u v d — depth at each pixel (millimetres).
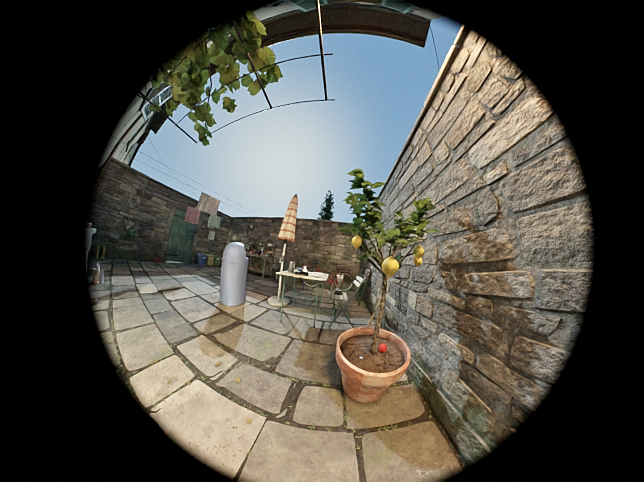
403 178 1208
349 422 255
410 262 1022
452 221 537
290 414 263
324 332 1259
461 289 433
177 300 710
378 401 384
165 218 1438
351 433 191
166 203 1376
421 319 705
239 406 199
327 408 340
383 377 341
